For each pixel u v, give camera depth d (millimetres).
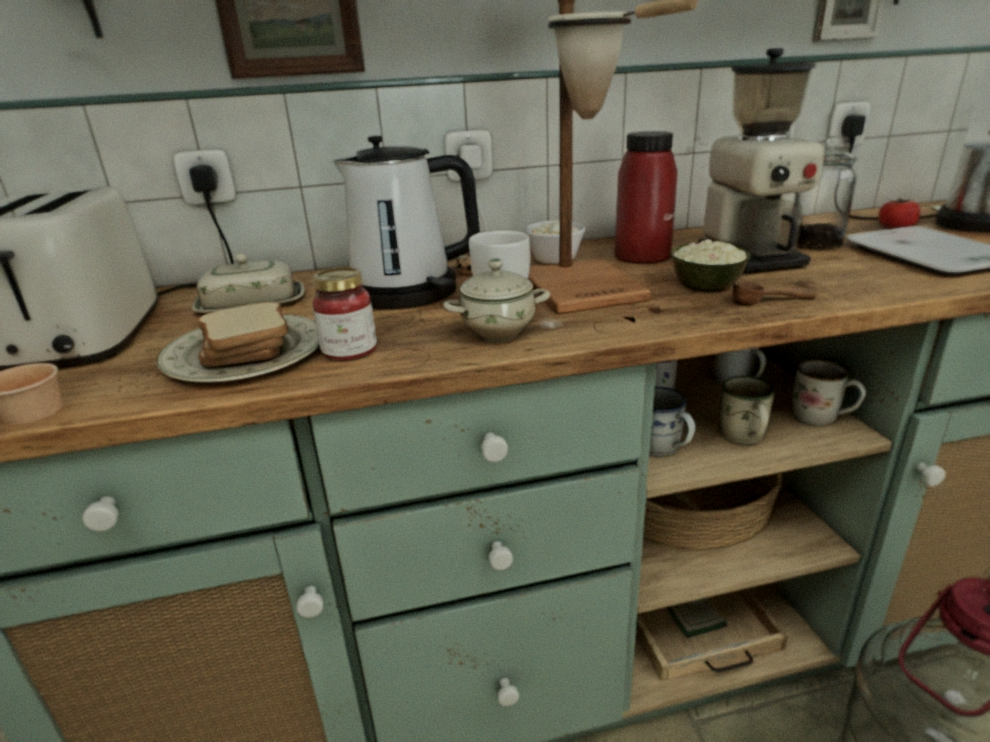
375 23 1033
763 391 1085
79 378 802
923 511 1138
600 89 850
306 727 1009
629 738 1278
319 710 990
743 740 1263
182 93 1002
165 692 911
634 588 1067
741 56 1195
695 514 1158
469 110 1114
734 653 1280
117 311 858
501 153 1159
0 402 685
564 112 951
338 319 780
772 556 1186
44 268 771
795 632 1355
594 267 1053
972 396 1031
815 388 1087
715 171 1078
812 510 1299
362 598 914
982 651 883
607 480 926
